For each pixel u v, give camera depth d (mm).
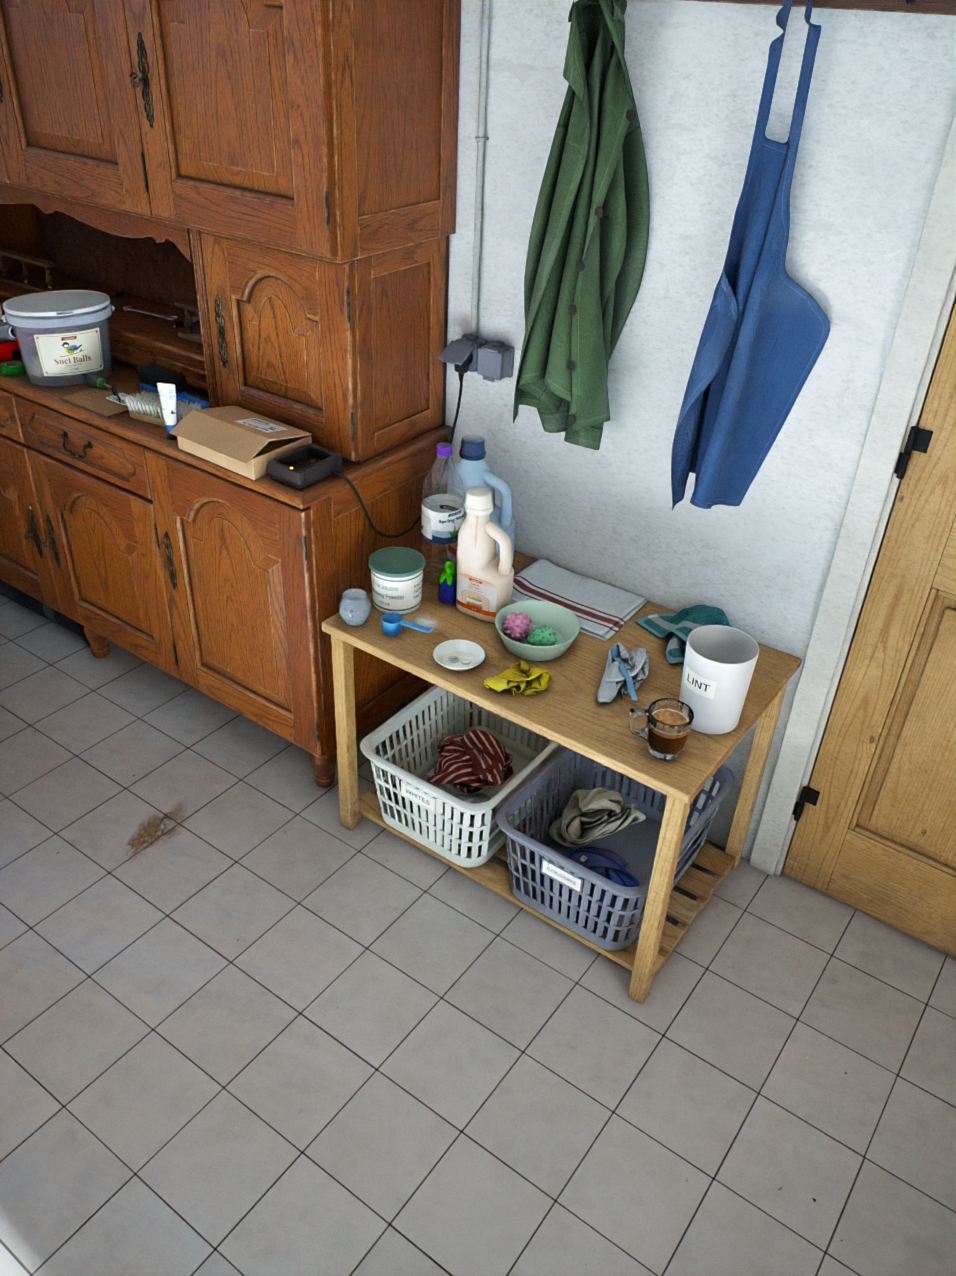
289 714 2415
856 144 1596
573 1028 1999
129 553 2532
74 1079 1869
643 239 1851
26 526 2811
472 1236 1663
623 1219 1695
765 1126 1842
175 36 1834
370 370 2070
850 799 2150
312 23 1645
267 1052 1930
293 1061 1916
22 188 2341
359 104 1769
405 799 2276
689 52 1684
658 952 2123
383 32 1754
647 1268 1632
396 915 2220
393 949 2143
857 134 1589
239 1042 1946
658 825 2414
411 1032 1978
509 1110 1850
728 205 1756
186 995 2030
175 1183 1718
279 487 2044
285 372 2140
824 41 1560
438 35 1866
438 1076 1901
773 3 1561
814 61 1540
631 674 1937
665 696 1932
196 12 1781
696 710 1820
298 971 2088
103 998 2017
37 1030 1951
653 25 1700
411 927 2194
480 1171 1754
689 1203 1721
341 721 2246
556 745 2305
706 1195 1733
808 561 1964
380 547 2314
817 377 1795
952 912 2121
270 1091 1864
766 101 1598
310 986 2058
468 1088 1883
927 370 1677
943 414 1696
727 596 2110
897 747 2032
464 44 1919
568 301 1846
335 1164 1755
